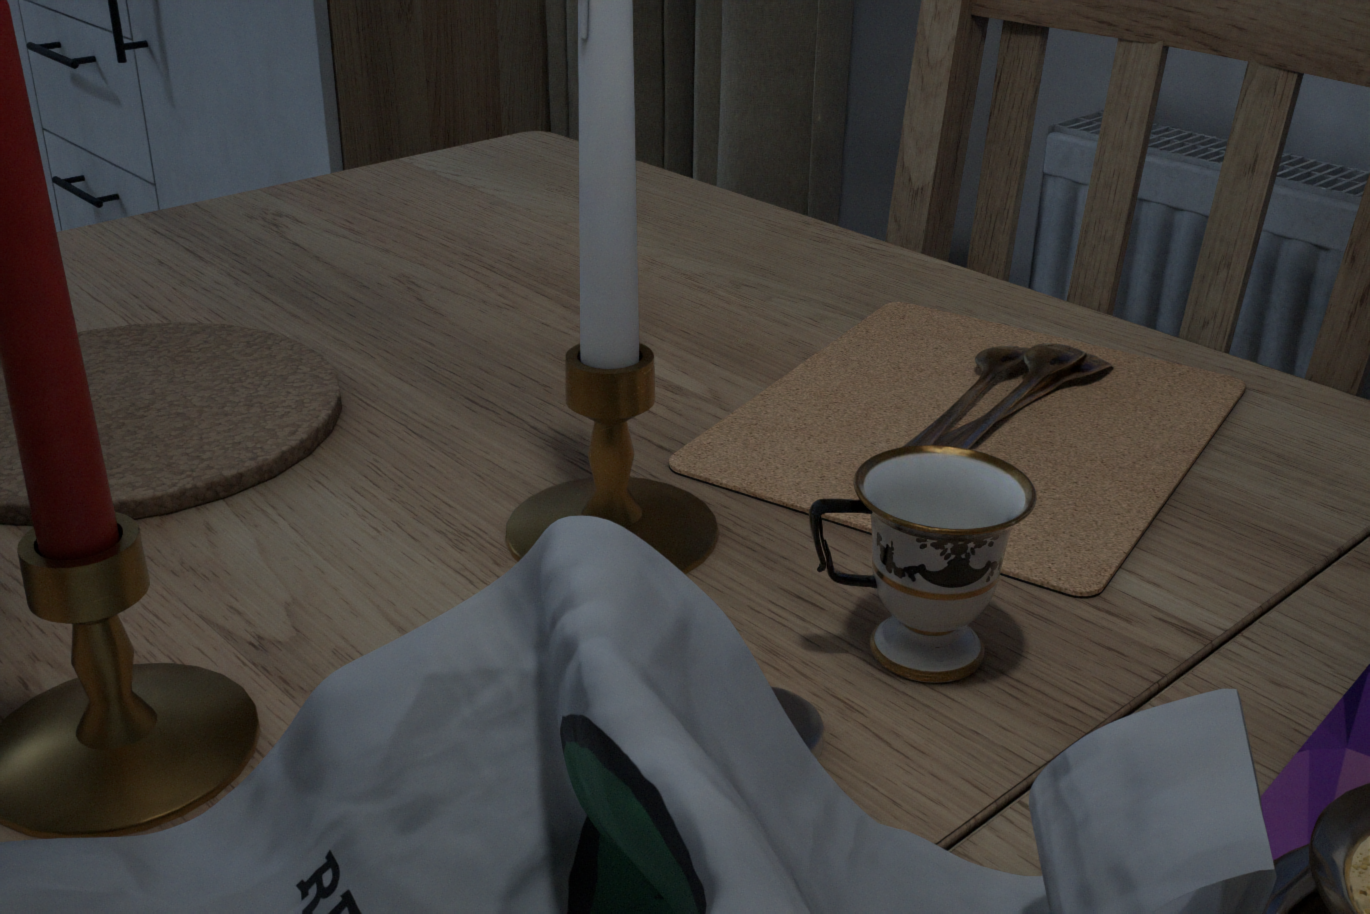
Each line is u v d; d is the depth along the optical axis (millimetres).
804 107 1492
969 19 1005
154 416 646
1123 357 733
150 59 2032
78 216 2426
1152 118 942
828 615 530
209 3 1851
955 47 1005
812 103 1493
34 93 2404
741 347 747
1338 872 317
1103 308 987
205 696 475
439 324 770
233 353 709
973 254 1057
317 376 686
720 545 573
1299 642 518
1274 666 505
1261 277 1259
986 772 454
